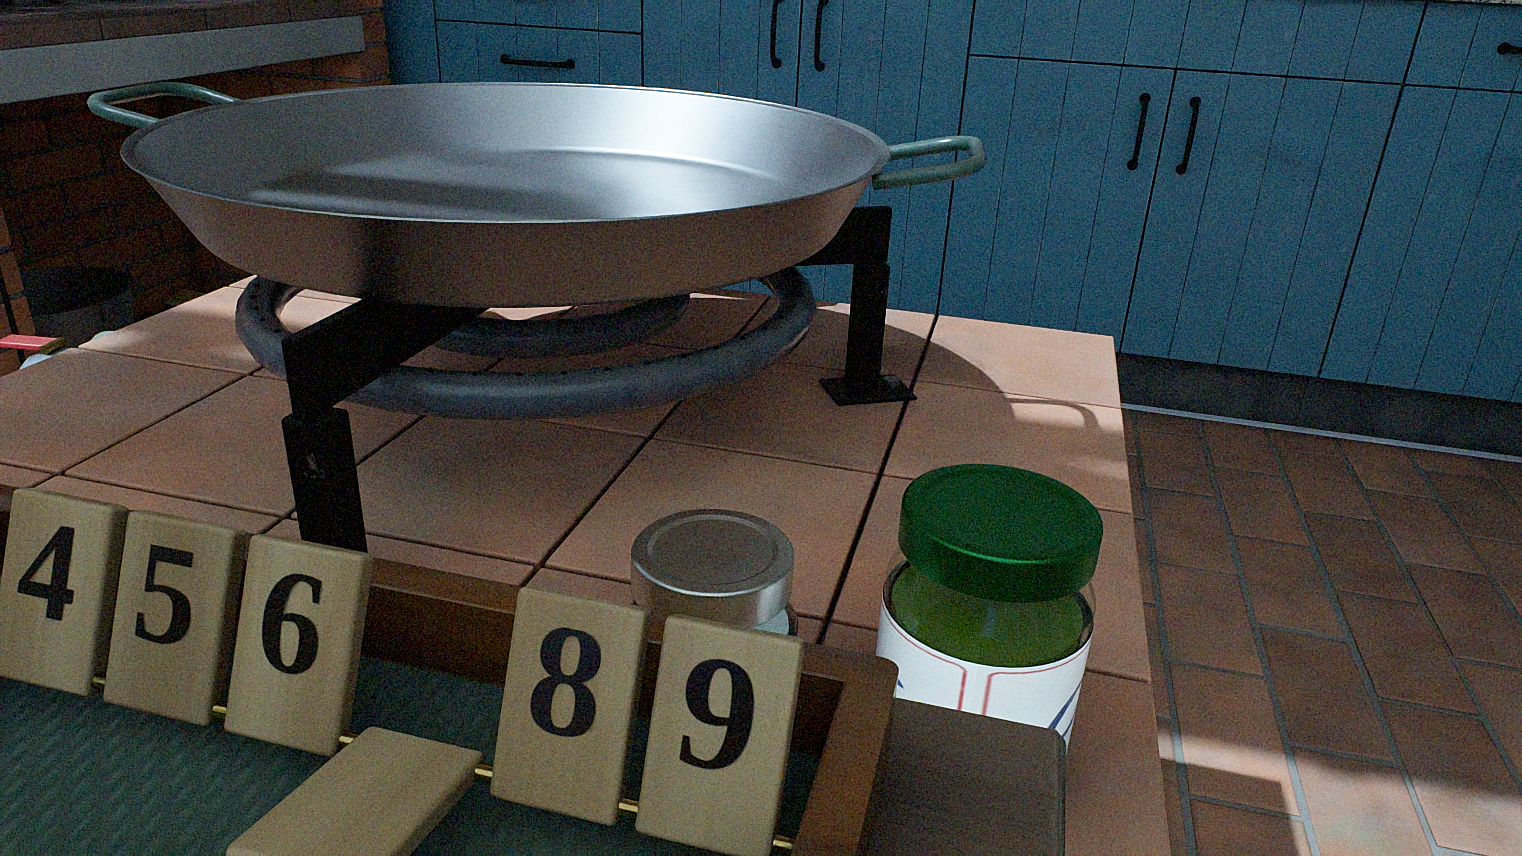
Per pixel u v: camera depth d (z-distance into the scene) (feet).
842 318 2.974
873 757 0.741
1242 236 6.891
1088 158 6.944
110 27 5.266
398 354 1.698
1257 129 6.614
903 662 1.226
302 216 1.463
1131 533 1.945
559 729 0.723
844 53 7.078
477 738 0.859
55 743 0.835
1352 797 4.271
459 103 2.602
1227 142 6.688
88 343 2.577
